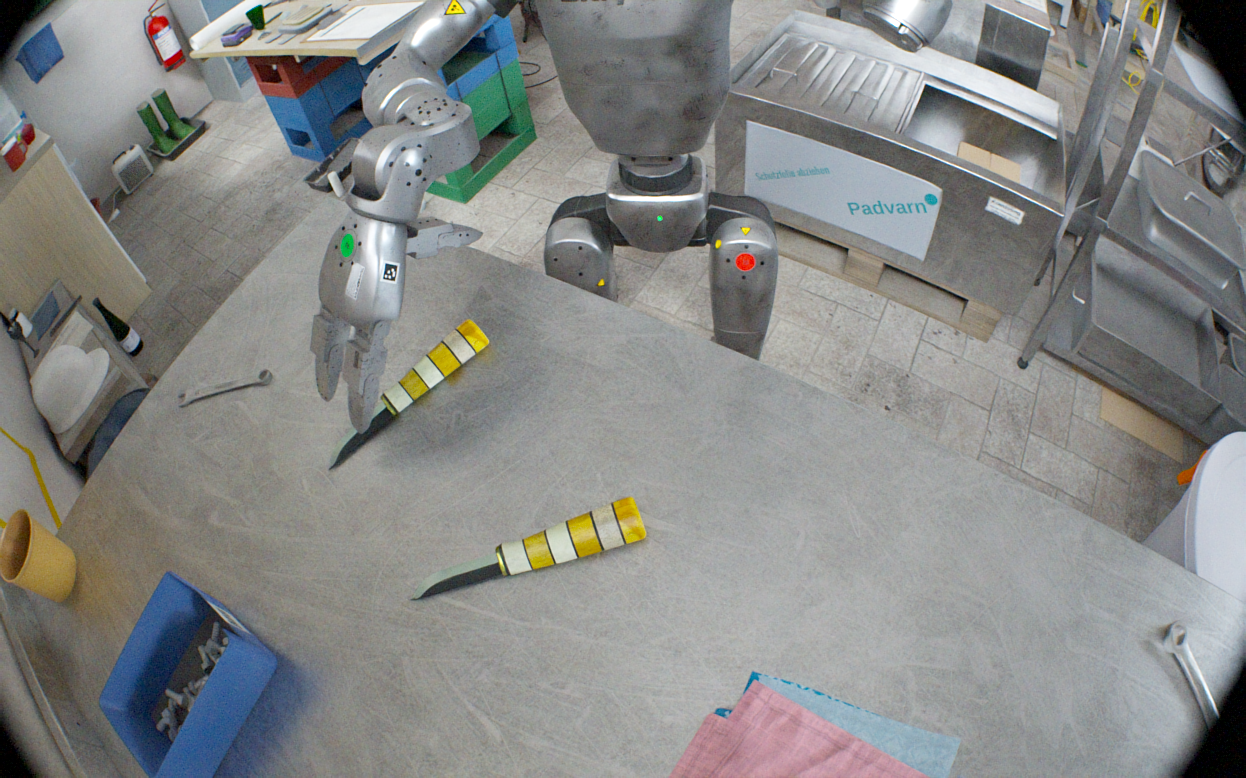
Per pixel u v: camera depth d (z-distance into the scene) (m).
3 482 0.696
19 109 1.871
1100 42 2.612
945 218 1.288
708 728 0.378
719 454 0.493
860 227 1.471
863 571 0.426
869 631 0.401
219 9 2.436
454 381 0.561
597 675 0.411
